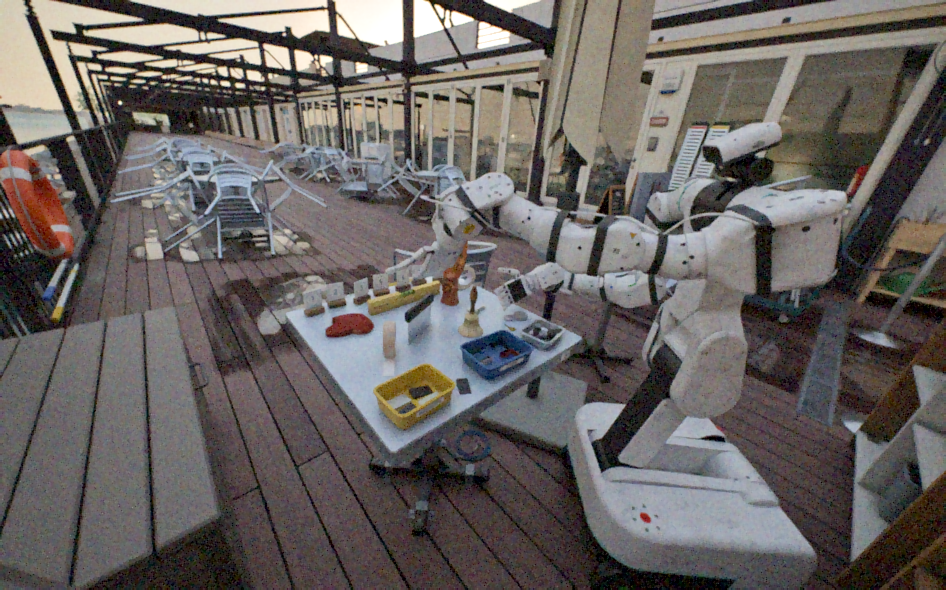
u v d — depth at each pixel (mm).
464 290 1349
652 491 981
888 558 1017
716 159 695
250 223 3705
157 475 735
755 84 7565
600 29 1010
